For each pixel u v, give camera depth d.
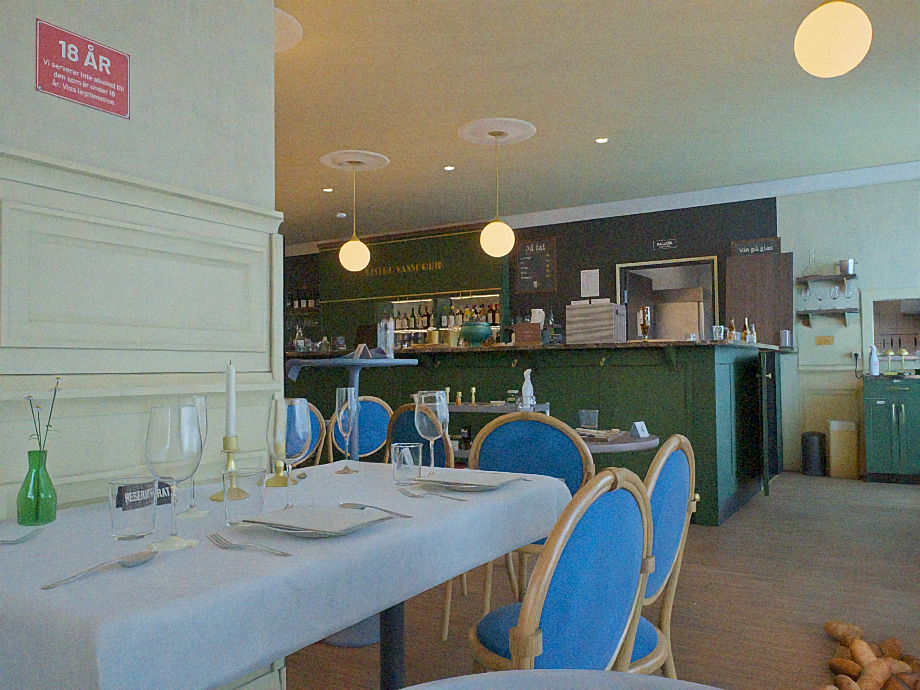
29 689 0.813
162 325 1.711
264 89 2.016
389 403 5.958
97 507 1.441
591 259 8.075
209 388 1.796
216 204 1.831
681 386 4.737
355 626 2.743
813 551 3.946
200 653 0.853
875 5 3.633
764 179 6.995
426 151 5.975
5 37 1.434
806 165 6.523
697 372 4.676
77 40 1.557
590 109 5.047
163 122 1.736
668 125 5.400
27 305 1.446
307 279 10.269
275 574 0.961
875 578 3.435
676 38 3.971
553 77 4.484
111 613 0.788
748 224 7.228
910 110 5.141
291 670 2.454
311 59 4.187
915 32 3.934
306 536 1.162
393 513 1.329
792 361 6.992
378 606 1.139
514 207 8.086
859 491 5.800
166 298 1.729
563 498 1.739
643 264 7.758
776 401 6.760
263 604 0.933
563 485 1.751
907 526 4.530
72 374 1.525
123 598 0.866
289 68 4.308
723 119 5.282
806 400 6.911
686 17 3.734
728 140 5.775
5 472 1.406
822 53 2.601
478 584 3.408
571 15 3.699
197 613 0.847
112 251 1.613
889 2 3.605
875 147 6.007
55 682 0.784
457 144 5.798
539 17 3.716
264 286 1.978
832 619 2.888
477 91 4.696
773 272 6.883
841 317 6.784
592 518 0.900
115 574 0.971
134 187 1.642
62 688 0.777
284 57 4.156
